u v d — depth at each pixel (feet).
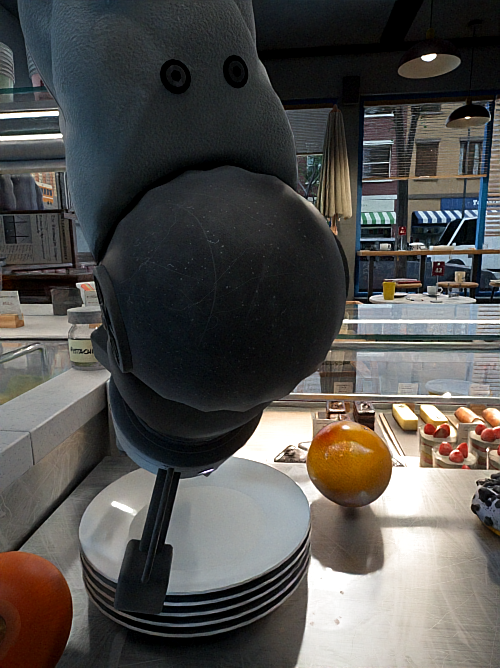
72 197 0.423
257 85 0.425
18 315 2.925
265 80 0.439
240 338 0.352
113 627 0.894
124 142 0.384
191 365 0.364
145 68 0.375
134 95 0.377
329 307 0.387
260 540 0.988
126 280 0.365
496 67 12.713
